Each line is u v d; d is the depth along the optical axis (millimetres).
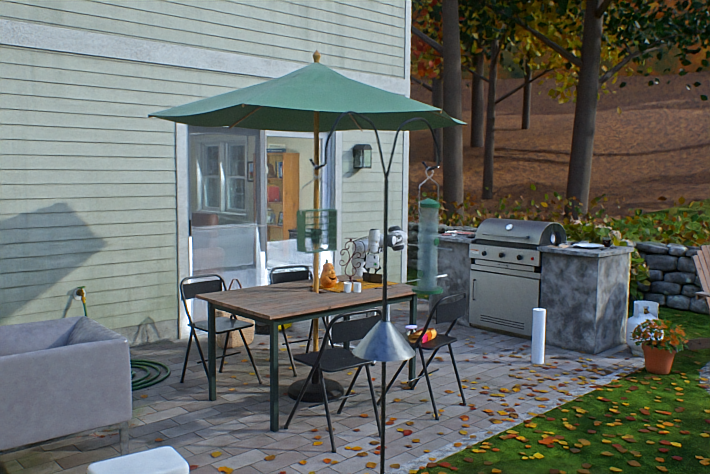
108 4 5449
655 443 3871
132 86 5638
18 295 5145
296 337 6237
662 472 3496
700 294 5646
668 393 4753
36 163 5160
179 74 5927
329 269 4694
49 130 5209
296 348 5852
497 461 3611
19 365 3007
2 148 4986
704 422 4205
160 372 5126
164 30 5799
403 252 8135
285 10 6659
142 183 5772
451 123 4816
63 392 3138
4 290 5076
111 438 3865
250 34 6403
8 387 2984
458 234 7012
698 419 4256
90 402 3223
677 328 5141
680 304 7586
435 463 3559
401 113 4862
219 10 6149
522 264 6217
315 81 4102
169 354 5626
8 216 5055
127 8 5560
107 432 3952
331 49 7113
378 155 7727
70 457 3606
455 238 6726
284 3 6649
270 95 3659
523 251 6144
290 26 6723
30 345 3542
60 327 3682
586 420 4221
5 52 4951
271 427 3989
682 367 5395
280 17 6627
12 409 3002
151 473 2690
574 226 8013
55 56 5197
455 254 6786
